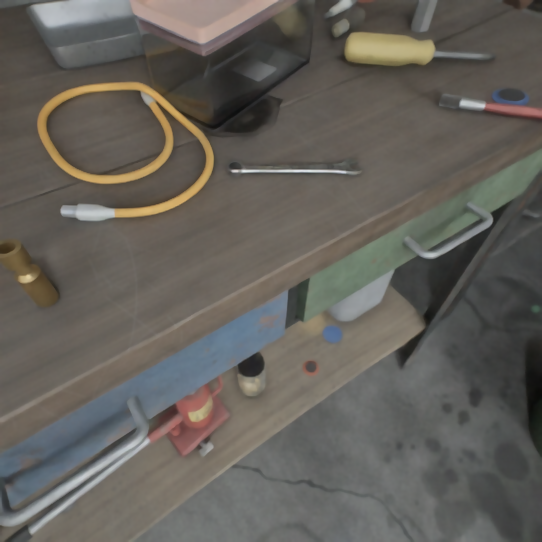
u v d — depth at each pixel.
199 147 0.456
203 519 0.986
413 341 1.165
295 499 1.008
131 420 0.419
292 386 0.946
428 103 0.504
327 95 0.518
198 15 0.425
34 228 0.380
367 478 1.036
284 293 0.425
